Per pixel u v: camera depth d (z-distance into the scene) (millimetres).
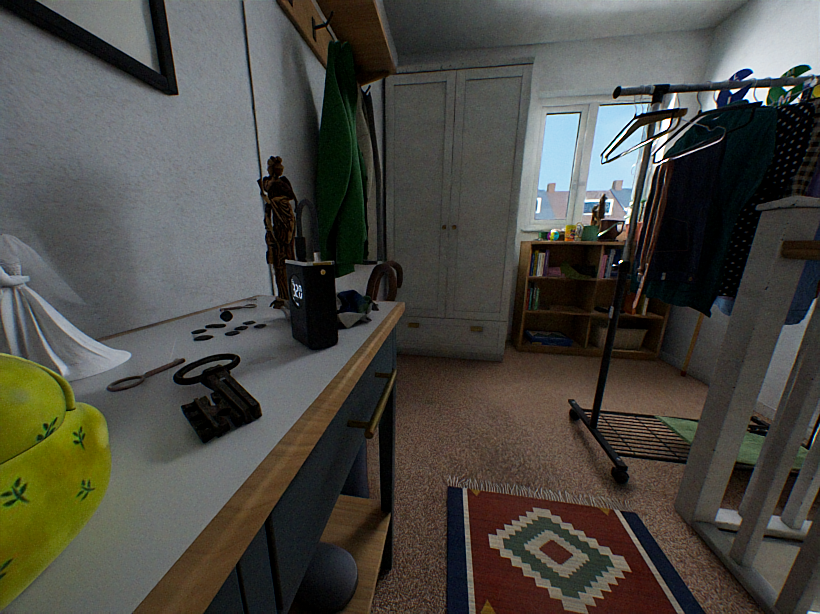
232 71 598
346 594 528
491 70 1679
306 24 844
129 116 413
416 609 689
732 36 1781
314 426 209
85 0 352
